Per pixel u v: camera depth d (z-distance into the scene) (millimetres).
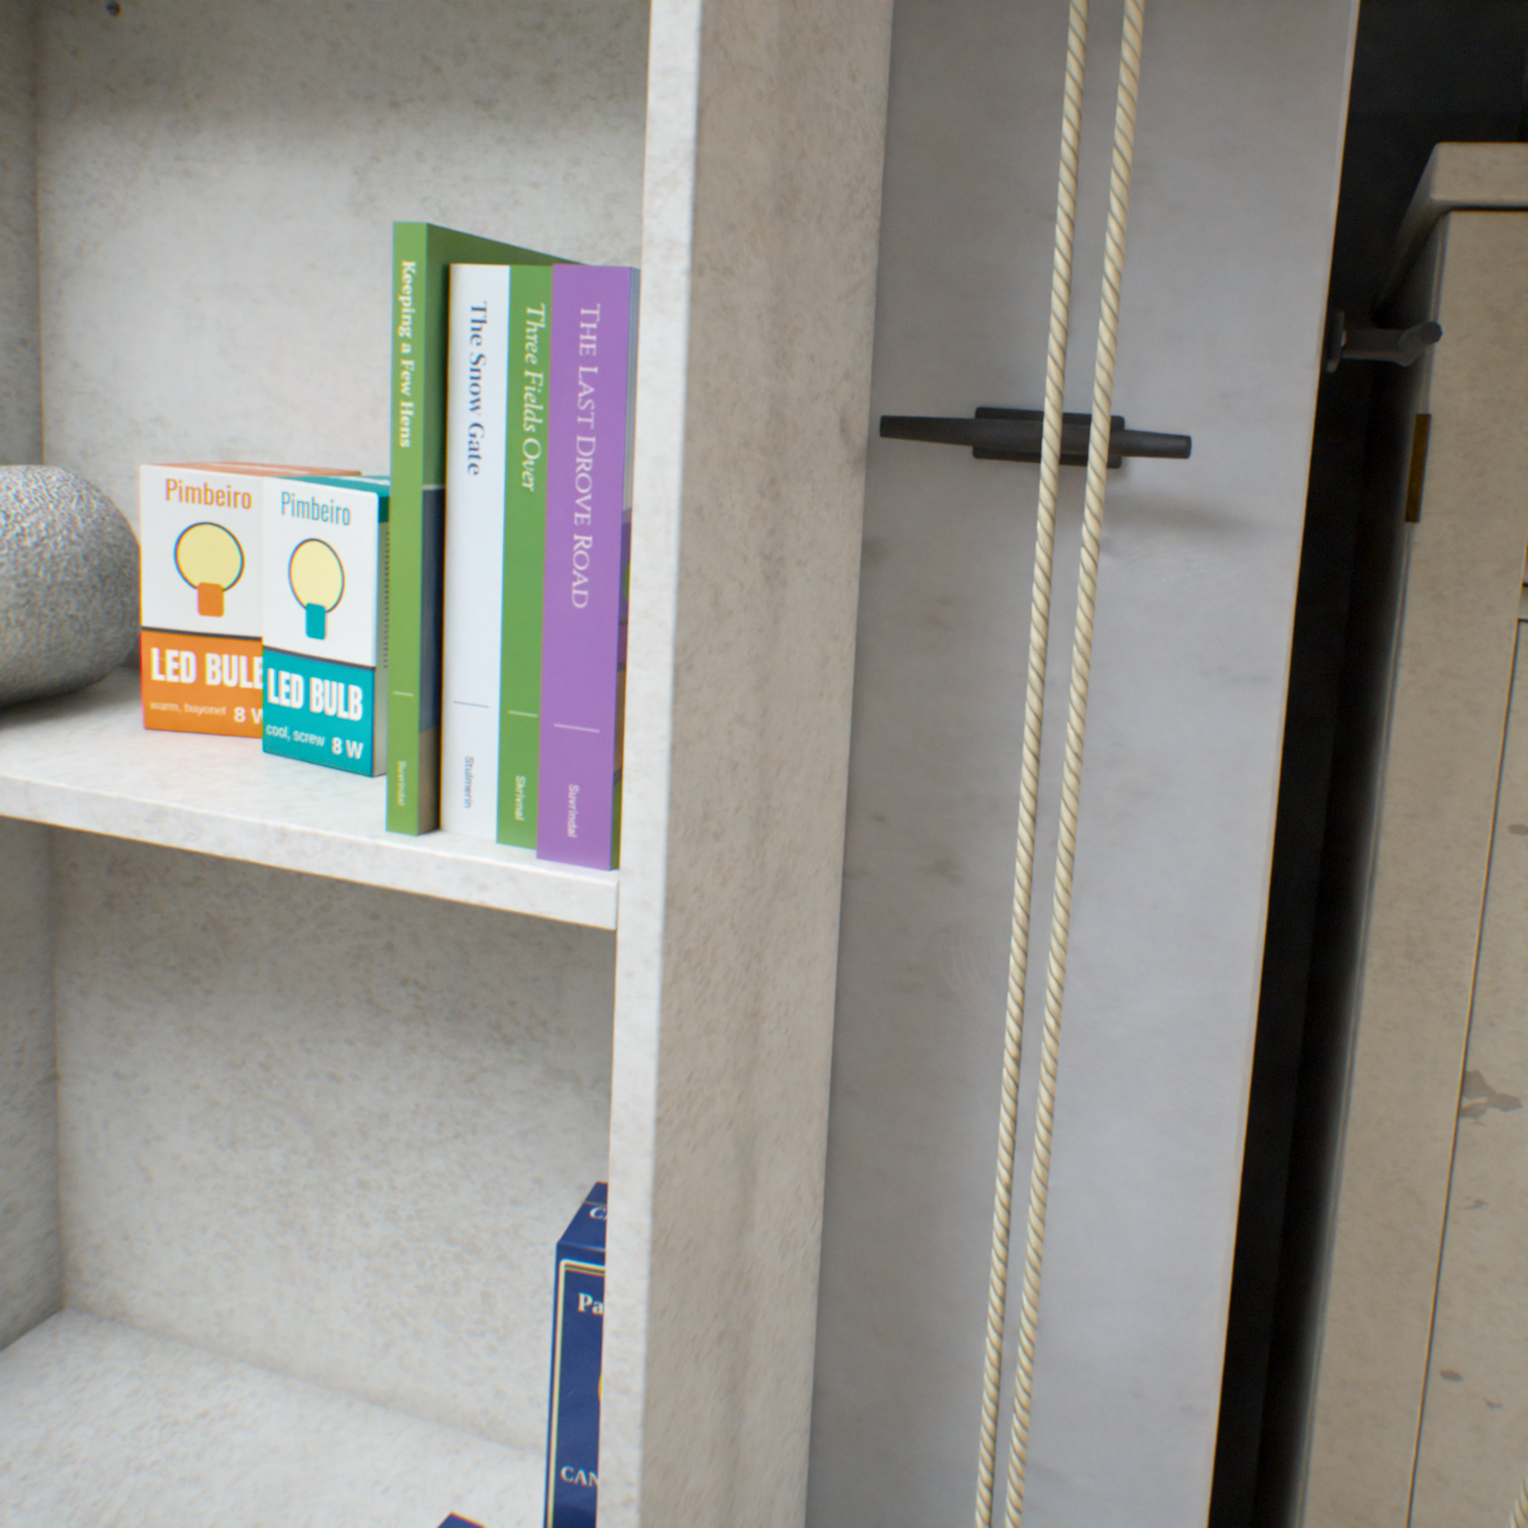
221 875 660
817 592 506
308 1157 663
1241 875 527
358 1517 601
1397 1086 731
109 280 640
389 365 601
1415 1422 748
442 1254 647
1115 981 545
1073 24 394
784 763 489
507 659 428
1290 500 507
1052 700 540
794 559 479
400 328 419
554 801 420
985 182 525
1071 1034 553
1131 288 514
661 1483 443
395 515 427
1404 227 846
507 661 428
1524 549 685
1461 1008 717
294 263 609
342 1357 671
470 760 440
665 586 391
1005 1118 437
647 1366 424
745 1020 476
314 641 507
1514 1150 721
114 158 631
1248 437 508
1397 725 711
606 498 404
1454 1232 735
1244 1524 1466
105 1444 632
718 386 403
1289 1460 908
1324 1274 777
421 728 434
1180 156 503
